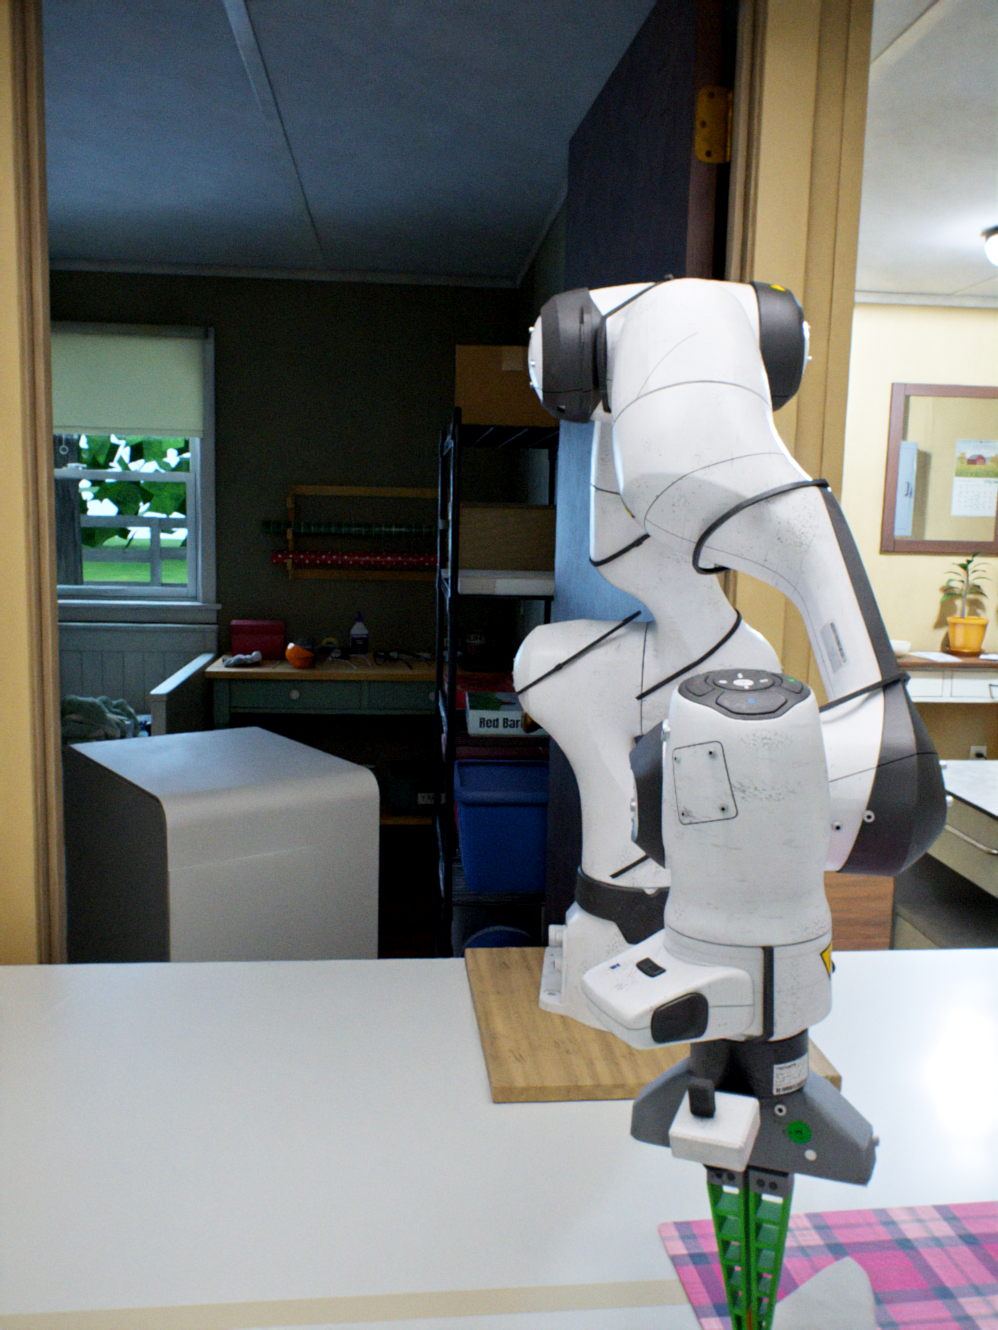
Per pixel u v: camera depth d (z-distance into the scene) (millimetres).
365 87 2416
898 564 4609
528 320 3997
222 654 4445
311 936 1894
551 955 1261
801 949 579
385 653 4147
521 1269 775
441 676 3211
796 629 1399
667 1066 1030
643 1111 638
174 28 2140
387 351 4339
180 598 4458
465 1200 851
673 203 1486
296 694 3925
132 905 1872
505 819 2570
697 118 1408
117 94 2495
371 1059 1065
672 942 606
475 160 2902
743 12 1324
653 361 764
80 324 4177
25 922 1359
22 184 1261
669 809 601
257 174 3073
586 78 2335
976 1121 982
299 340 4308
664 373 755
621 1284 762
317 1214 830
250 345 4297
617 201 1788
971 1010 1204
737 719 573
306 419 4350
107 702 3771
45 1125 939
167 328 4202
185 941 1760
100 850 1989
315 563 4335
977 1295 758
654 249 1575
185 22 2112
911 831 646
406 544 4443
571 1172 891
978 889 2179
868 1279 740
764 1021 575
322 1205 841
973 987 1264
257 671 3897
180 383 4269
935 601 4642
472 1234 811
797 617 1397
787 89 1297
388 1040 1104
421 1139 932
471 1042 1104
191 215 3529
